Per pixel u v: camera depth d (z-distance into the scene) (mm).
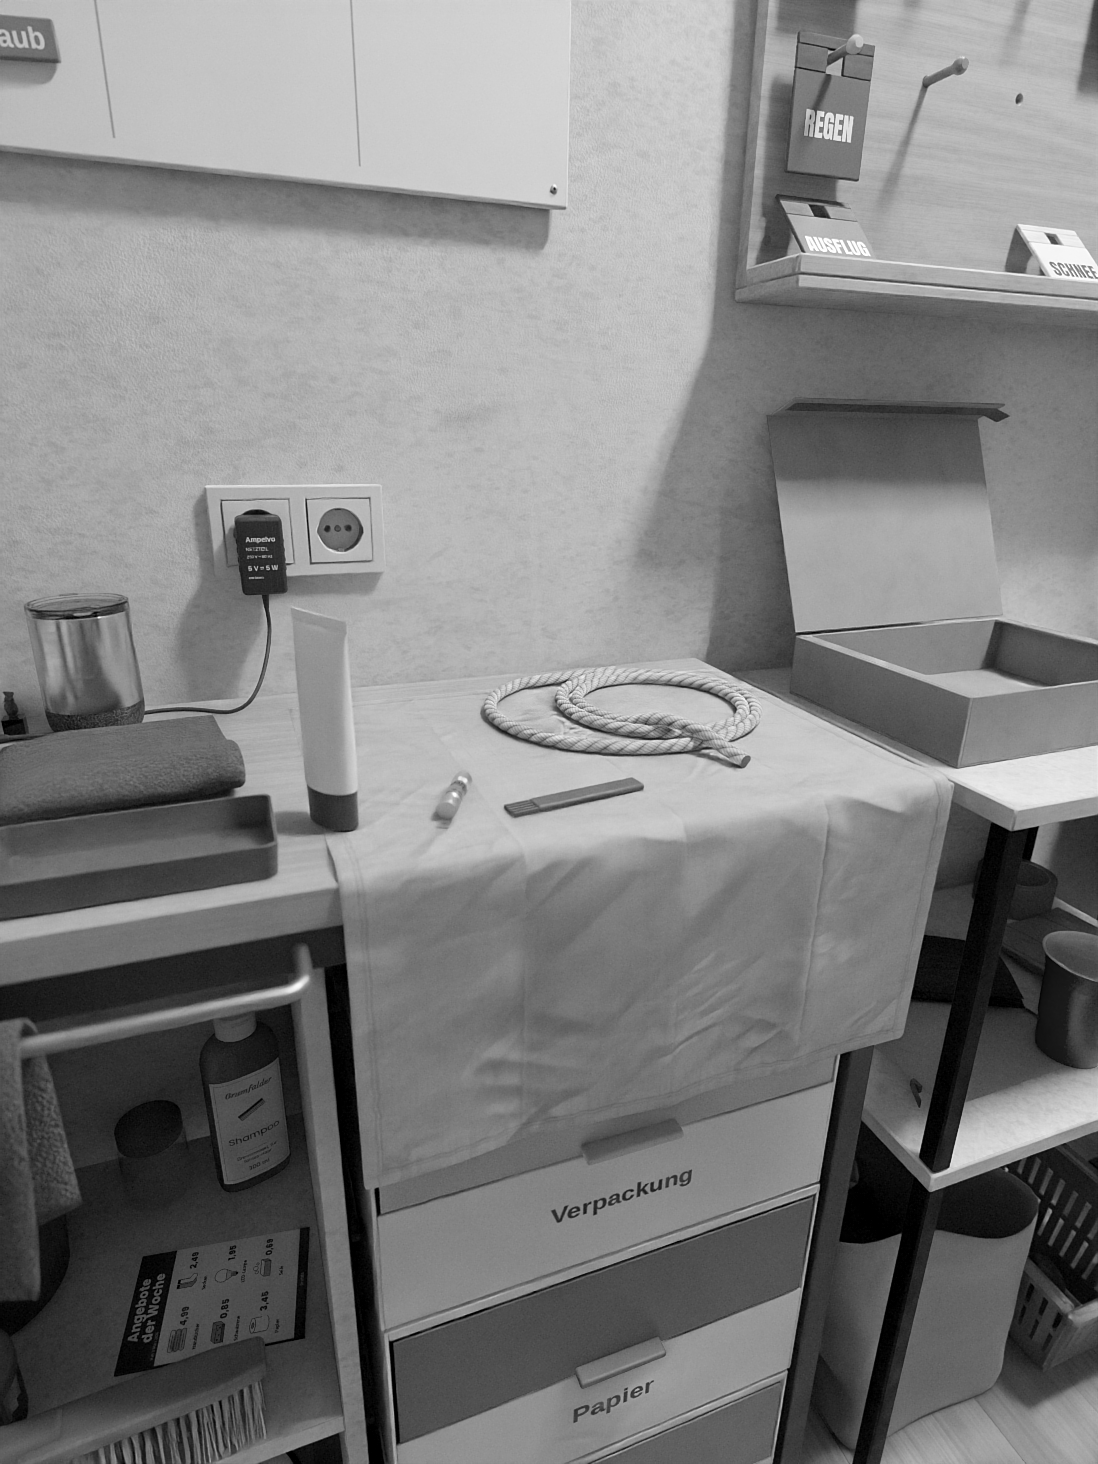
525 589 857
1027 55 832
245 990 895
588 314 790
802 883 588
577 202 754
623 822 540
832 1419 999
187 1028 886
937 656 950
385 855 493
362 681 829
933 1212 773
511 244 747
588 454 834
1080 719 734
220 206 664
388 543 794
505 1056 549
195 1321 717
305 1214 819
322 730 506
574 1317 693
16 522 685
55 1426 584
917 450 940
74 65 595
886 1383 849
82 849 499
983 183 861
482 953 513
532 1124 581
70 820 494
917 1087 843
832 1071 711
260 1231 801
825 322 877
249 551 719
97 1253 778
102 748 601
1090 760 720
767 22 738
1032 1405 1037
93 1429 588
